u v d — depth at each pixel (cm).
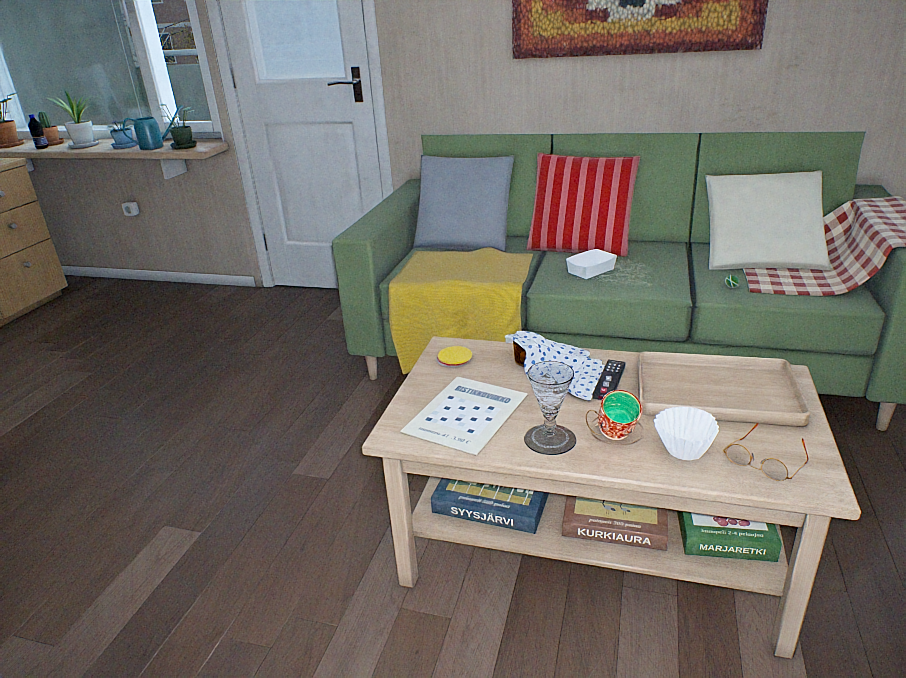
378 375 266.6
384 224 245.4
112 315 335.8
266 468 217.5
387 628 159.6
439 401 163.4
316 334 302.7
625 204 243.4
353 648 155.2
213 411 250.1
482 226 256.3
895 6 228.7
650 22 248.0
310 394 256.8
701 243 252.8
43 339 315.5
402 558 165.6
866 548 172.6
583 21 254.0
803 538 130.9
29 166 360.6
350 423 237.6
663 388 162.2
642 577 168.6
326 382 264.2
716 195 235.6
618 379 165.3
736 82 252.3
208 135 336.0
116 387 270.6
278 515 197.2
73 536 194.4
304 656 154.1
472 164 258.7
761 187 230.9
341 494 203.9
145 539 191.5
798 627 141.3
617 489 139.2
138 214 358.5
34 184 368.7
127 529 195.7
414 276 239.1
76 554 187.8
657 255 244.6
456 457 144.0
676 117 263.6
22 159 328.7
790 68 245.4
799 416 144.8
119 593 174.2
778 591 142.4
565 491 143.3
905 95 239.5
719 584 145.8
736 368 168.3
